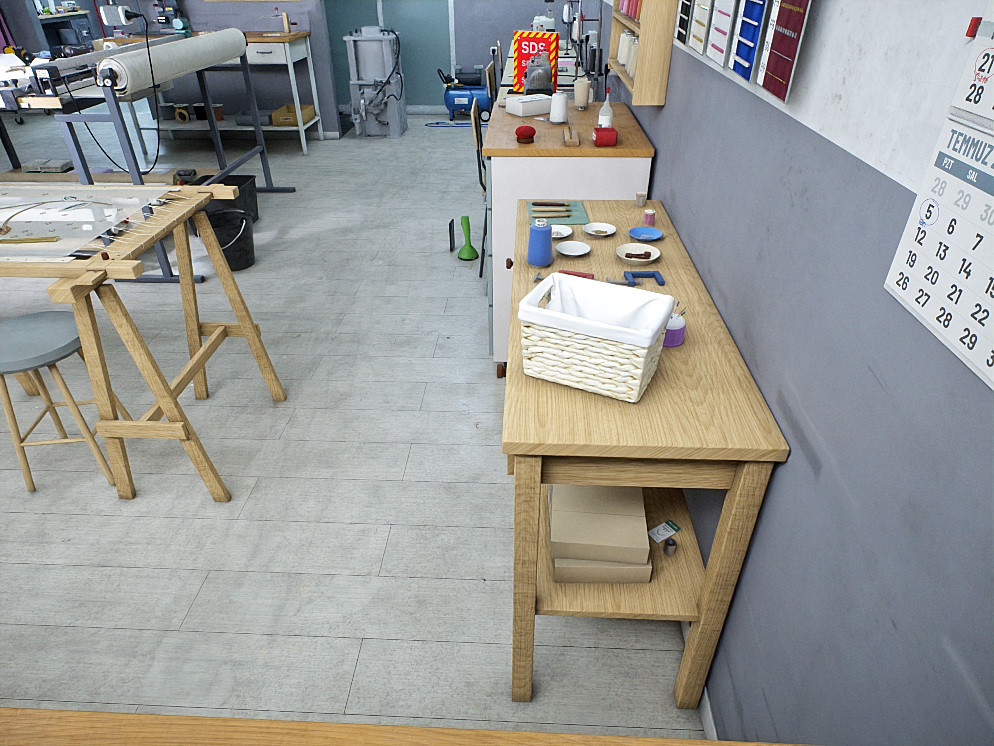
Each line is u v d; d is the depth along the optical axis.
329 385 2.507
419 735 0.549
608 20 3.423
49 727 0.557
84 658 1.533
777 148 1.057
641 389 1.076
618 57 2.435
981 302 0.570
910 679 0.668
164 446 2.200
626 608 1.269
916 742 0.656
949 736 0.606
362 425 2.291
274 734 0.550
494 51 6.409
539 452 1.000
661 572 1.343
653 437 0.997
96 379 1.726
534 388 1.112
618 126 2.288
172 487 2.028
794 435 0.967
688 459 1.050
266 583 1.714
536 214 1.823
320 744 0.543
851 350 0.803
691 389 1.106
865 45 0.785
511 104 2.469
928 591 0.642
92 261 1.520
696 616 1.257
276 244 3.751
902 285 0.690
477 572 1.739
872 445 0.750
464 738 0.547
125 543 1.835
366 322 2.939
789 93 1.013
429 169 5.059
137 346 1.659
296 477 2.063
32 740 0.548
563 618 1.617
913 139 0.683
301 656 1.534
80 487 2.031
